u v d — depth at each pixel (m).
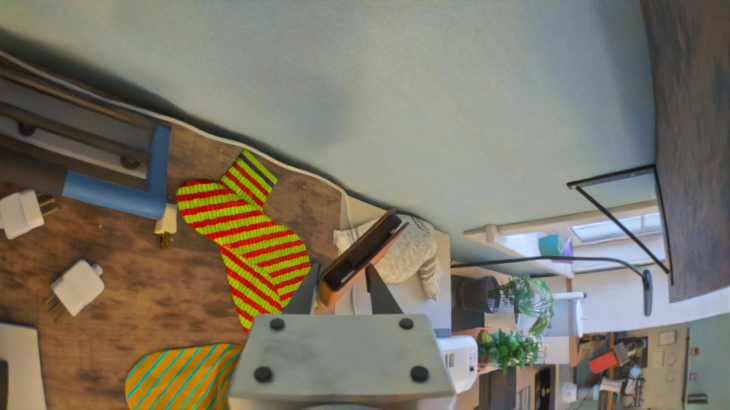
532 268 1.535
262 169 0.459
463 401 2.177
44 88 0.239
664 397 2.816
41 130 0.246
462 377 0.652
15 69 0.212
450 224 0.846
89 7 0.233
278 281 0.443
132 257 0.322
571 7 0.232
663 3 0.137
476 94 0.353
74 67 0.307
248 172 0.442
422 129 0.428
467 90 0.348
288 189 0.491
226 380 0.351
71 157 0.282
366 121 0.417
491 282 1.051
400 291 0.673
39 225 0.256
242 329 0.399
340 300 0.553
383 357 0.123
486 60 0.303
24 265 0.237
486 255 1.234
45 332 0.239
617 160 0.469
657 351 3.090
